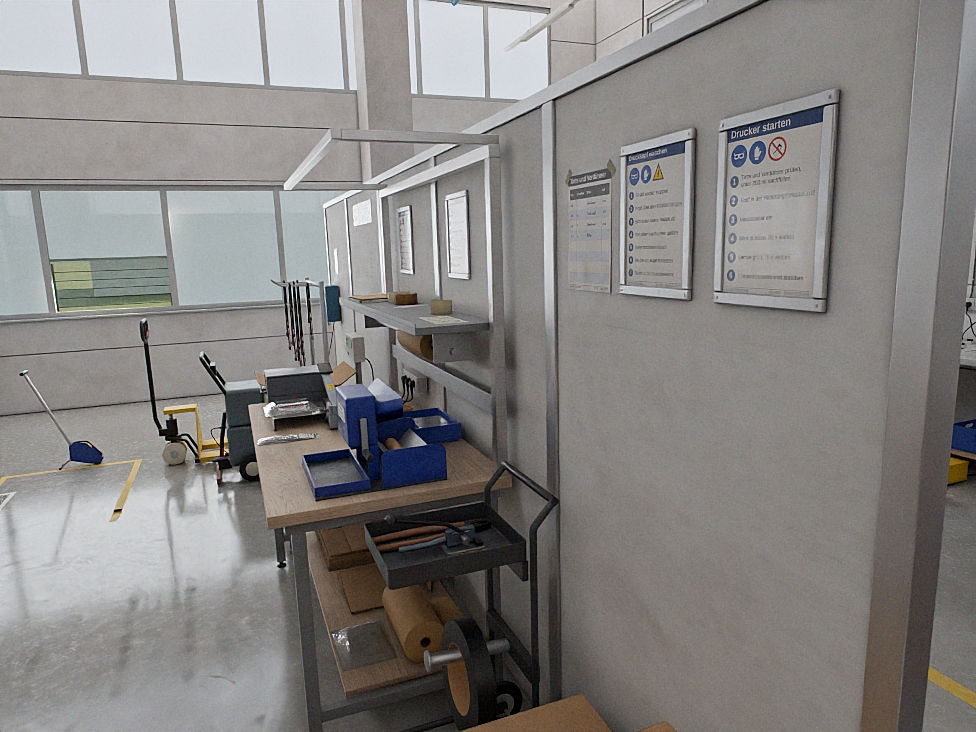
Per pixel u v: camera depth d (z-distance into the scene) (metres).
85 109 7.047
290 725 2.332
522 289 2.065
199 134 7.485
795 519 1.118
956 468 4.349
